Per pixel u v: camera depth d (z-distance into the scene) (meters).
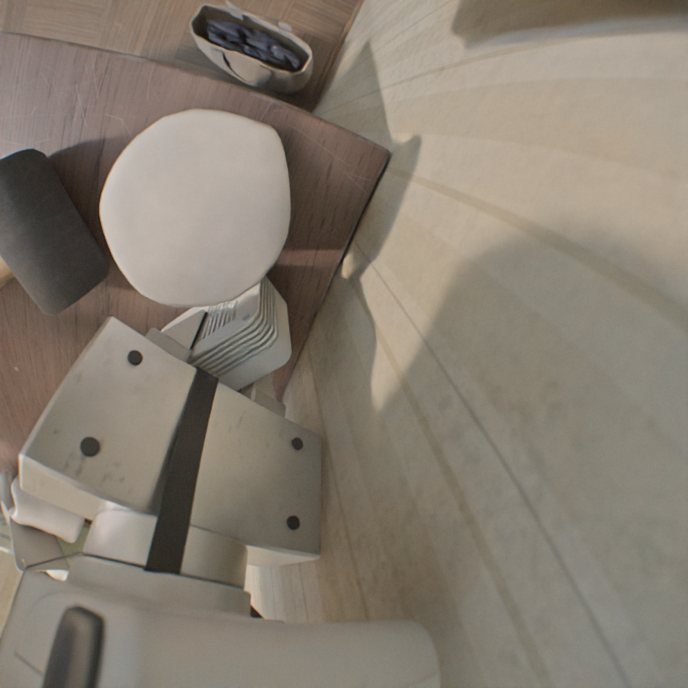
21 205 0.100
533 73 0.080
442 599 0.071
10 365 0.180
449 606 0.068
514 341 0.076
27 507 0.190
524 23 0.085
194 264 0.110
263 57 0.470
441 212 0.117
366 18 0.436
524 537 0.058
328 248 0.197
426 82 0.153
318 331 0.219
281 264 0.196
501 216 0.087
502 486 0.068
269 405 0.161
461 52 0.124
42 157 0.107
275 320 0.164
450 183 0.115
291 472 0.133
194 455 0.098
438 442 0.092
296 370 0.248
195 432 0.104
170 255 0.106
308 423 0.197
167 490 0.082
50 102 0.106
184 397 0.113
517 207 0.082
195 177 0.093
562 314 0.064
